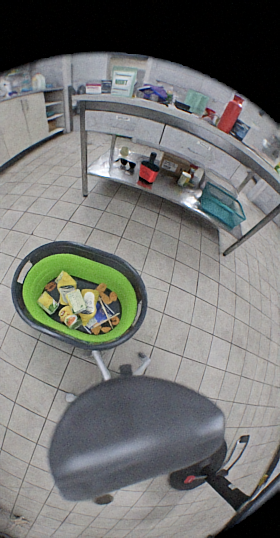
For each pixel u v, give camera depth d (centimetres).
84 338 63.7
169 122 36.6
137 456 21.3
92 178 116.3
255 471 50.9
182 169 84.3
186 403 25.5
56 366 77.1
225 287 95.3
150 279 92.2
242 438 45.5
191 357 81.7
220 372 79.8
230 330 87.2
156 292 90.3
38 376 75.1
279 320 93.1
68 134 156.6
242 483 48.4
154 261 95.6
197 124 30.1
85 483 17.0
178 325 86.1
